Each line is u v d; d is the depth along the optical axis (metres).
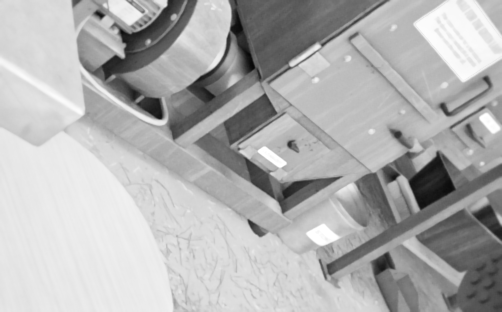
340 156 2.500
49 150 0.946
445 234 3.073
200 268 2.285
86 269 0.881
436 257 3.181
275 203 2.680
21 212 0.844
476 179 2.822
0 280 0.765
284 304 2.597
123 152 2.286
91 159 1.010
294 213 2.683
